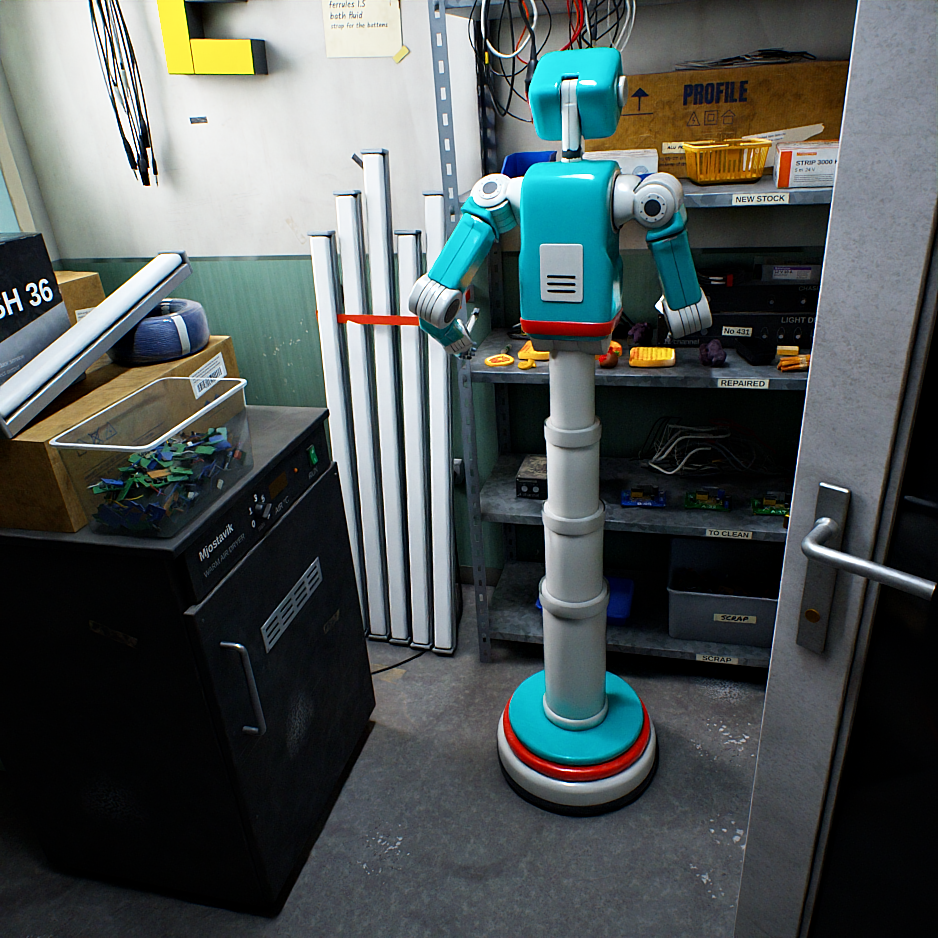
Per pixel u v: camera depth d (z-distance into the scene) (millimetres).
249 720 1489
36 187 2441
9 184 1607
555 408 1564
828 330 773
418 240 2108
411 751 2063
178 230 2401
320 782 1815
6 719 1561
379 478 2330
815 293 1877
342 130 2144
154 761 1503
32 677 1477
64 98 2299
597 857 1746
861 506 816
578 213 1352
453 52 1988
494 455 2484
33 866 1821
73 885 1769
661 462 2312
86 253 2518
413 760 2035
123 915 1695
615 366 1908
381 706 2222
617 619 2267
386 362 2185
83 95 2281
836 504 826
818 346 786
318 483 1717
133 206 2402
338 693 1886
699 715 2112
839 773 969
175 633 1324
